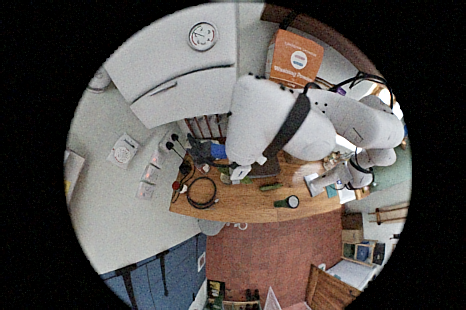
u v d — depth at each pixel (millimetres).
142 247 179
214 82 127
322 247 833
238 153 128
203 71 99
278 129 71
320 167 596
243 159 139
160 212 374
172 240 413
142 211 251
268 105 53
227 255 947
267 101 50
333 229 950
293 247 946
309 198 482
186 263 465
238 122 81
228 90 148
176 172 560
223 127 552
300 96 55
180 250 459
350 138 75
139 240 181
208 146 153
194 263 585
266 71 181
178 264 370
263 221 437
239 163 155
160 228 343
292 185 531
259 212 462
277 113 58
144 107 135
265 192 515
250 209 471
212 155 156
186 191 502
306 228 1070
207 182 547
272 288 589
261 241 1048
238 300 482
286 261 838
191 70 93
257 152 122
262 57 157
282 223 1159
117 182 143
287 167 594
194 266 563
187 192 493
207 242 1036
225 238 1079
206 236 1065
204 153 149
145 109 142
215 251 972
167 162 460
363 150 117
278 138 78
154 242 264
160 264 226
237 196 507
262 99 50
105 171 93
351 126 62
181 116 204
